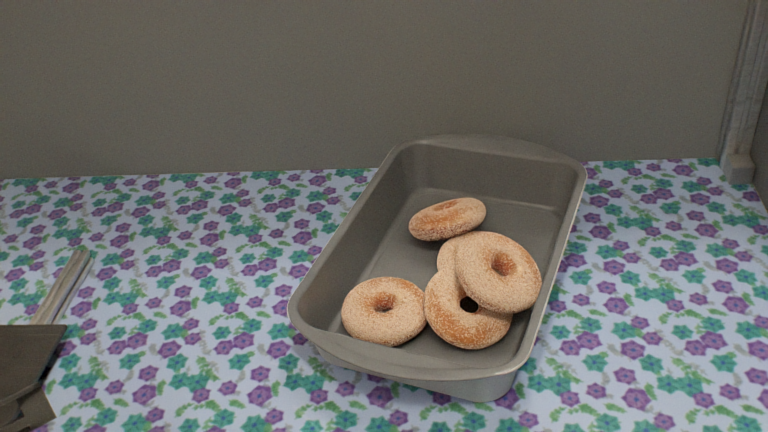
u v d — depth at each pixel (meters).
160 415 0.714
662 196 0.903
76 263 0.877
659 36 0.859
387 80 0.924
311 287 0.745
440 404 0.693
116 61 0.940
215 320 0.809
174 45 0.919
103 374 0.762
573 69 0.894
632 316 0.756
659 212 0.880
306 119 0.970
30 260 0.923
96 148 1.029
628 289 0.786
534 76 0.904
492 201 0.926
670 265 0.808
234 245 0.907
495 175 0.911
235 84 0.946
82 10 0.900
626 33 0.860
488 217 0.900
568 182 0.868
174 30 0.906
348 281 0.813
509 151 0.893
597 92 0.910
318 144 0.993
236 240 0.915
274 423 0.694
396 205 0.916
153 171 1.046
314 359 0.751
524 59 0.891
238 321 0.804
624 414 0.665
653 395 0.678
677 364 0.703
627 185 0.926
